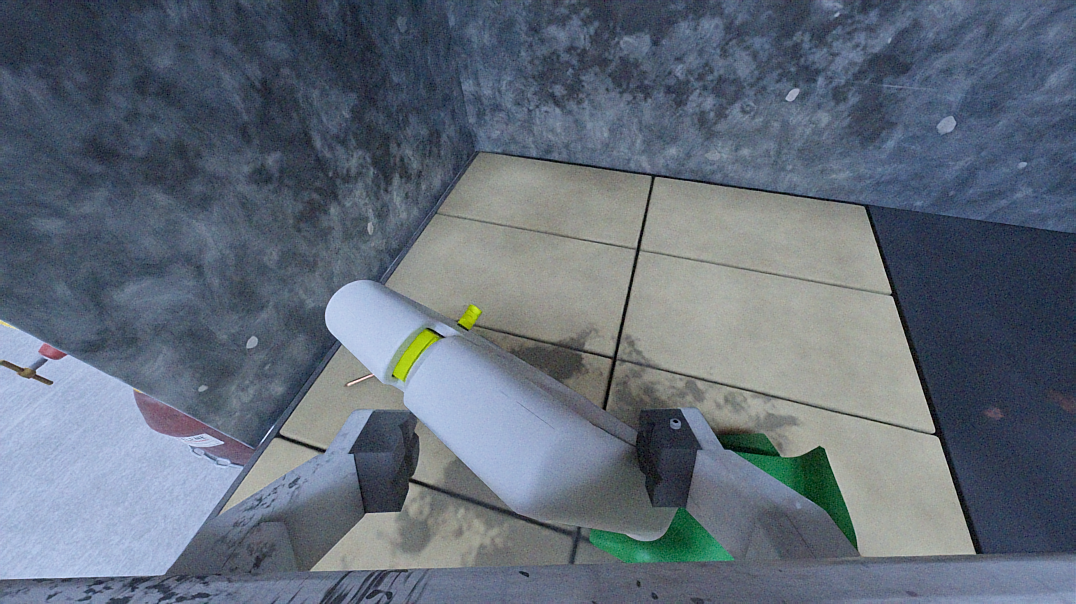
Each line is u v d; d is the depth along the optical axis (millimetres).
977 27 299
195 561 61
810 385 298
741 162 430
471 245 405
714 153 431
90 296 180
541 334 334
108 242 182
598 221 422
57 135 160
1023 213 388
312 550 79
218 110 215
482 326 345
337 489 82
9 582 52
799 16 323
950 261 371
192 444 700
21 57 147
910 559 58
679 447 89
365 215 344
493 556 235
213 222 224
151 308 203
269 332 274
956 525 238
